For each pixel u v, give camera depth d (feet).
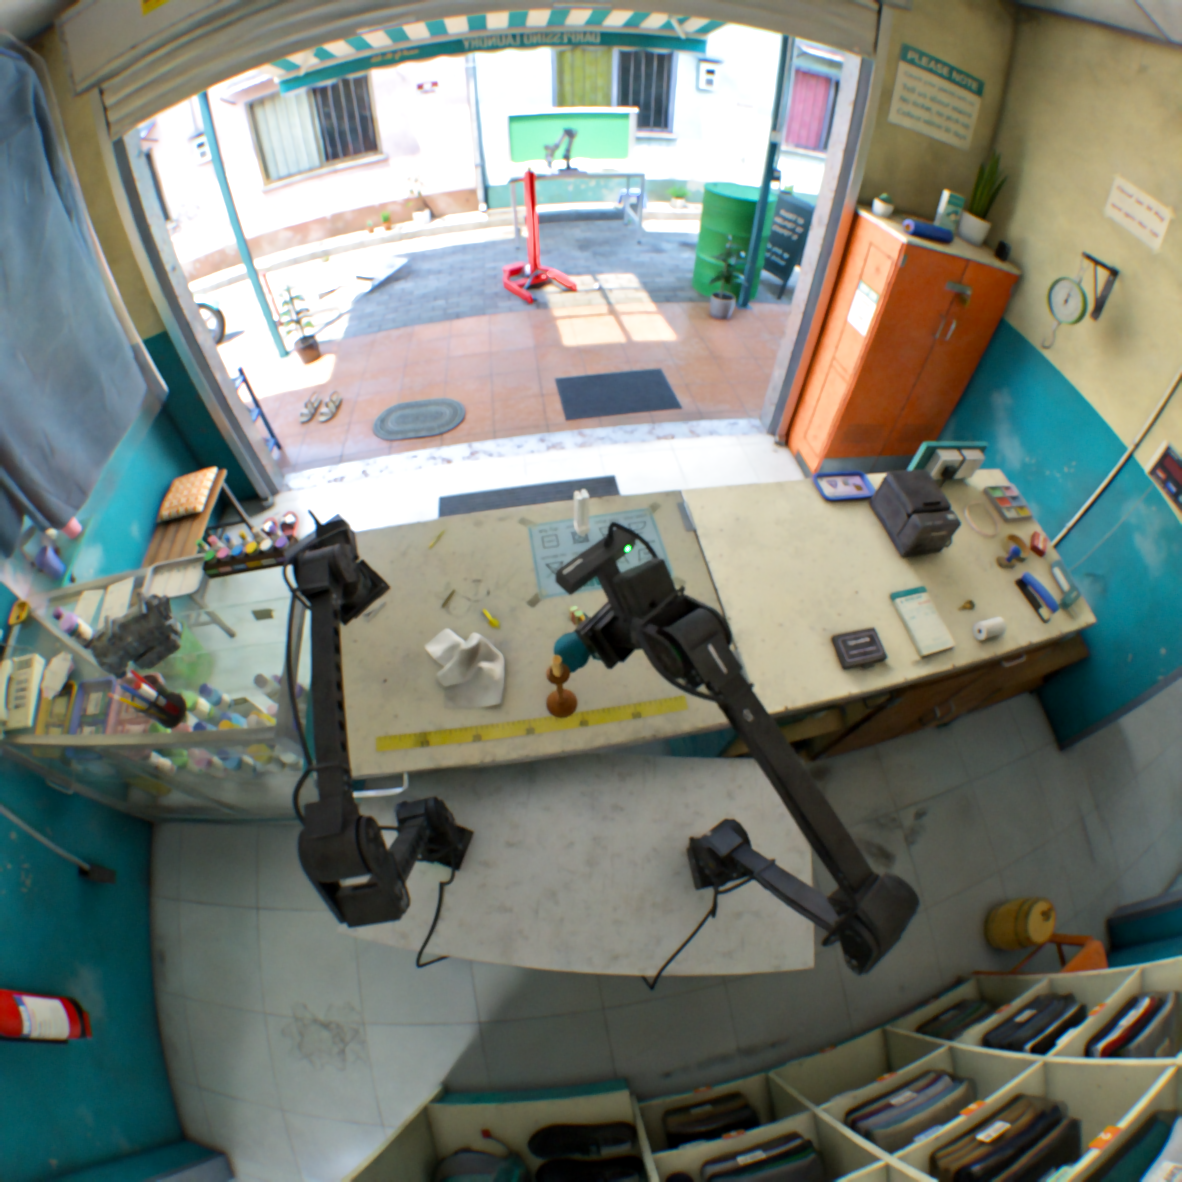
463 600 3.529
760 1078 3.497
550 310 11.798
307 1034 3.835
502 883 3.037
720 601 3.562
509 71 11.924
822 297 6.510
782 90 7.308
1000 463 6.444
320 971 4.290
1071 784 5.291
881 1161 1.446
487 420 9.228
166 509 5.933
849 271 5.963
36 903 2.476
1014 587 3.647
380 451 8.786
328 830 1.532
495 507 7.951
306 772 1.682
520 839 3.206
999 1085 1.850
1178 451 3.248
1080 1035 1.559
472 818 3.274
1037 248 4.472
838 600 3.558
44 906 2.577
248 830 5.112
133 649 2.709
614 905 2.970
